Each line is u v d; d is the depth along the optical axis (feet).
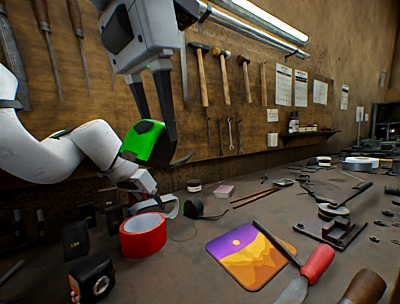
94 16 1.917
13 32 1.564
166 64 0.562
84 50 1.880
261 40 3.442
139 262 1.173
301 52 4.106
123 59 0.651
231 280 0.989
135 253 1.203
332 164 4.033
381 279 0.895
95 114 1.967
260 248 1.233
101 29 0.694
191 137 2.716
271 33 3.840
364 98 7.939
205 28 2.851
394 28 9.386
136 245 1.196
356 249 1.208
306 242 1.290
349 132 7.208
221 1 2.869
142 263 1.162
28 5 1.659
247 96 3.121
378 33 8.082
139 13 0.477
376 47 8.153
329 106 5.640
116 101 2.079
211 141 2.947
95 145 1.117
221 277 1.013
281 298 0.836
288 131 4.321
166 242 1.378
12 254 1.393
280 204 1.988
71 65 1.827
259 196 2.207
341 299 0.816
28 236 1.628
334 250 1.199
